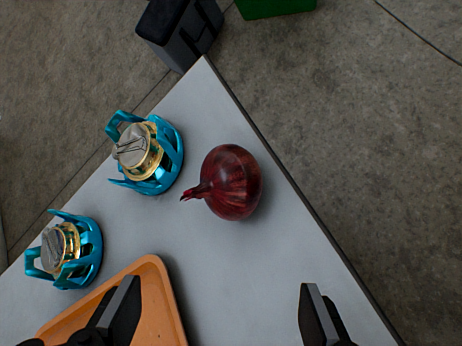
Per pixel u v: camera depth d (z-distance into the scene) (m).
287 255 0.320
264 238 0.335
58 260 0.392
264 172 0.354
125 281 0.137
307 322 0.130
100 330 0.110
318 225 0.315
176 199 0.399
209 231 0.367
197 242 0.371
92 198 0.469
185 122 0.423
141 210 0.421
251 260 0.336
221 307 0.338
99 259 0.423
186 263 0.371
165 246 0.390
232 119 0.390
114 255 0.423
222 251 0.354
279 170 0.346
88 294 0.399
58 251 0.396
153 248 0.397
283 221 0.331
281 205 0.336
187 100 0.431
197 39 1.220
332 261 0.300
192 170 0.399
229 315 0.332
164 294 0.366
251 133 0.373
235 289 0.336
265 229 0.337
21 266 0.510
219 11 1.302
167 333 0.355
